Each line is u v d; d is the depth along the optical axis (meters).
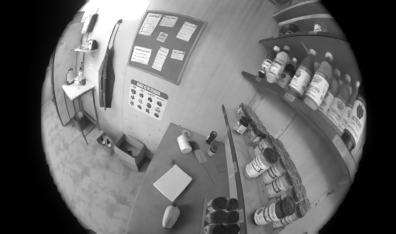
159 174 0.540
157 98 0.886
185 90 0.839
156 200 0.397
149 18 0.496
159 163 0.603
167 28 0.564
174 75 0.766
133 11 0.425
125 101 0.916
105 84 0.722
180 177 0.570
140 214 0.282
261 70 0.484
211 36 0.607
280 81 0.418
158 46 0.641
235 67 0.718
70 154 0.465
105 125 1.149
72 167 0.386
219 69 0.737
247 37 0.582
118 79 0.787
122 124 1.092
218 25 0.555
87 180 0.502
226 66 0.721
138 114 0.991
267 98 0.695
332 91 0.126
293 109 0.387
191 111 0.938
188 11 0.495
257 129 0.487
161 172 0.558
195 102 0.891
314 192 0.132
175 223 0.324
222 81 0.784
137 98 0.893
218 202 0.424
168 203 0.414
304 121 0.336
